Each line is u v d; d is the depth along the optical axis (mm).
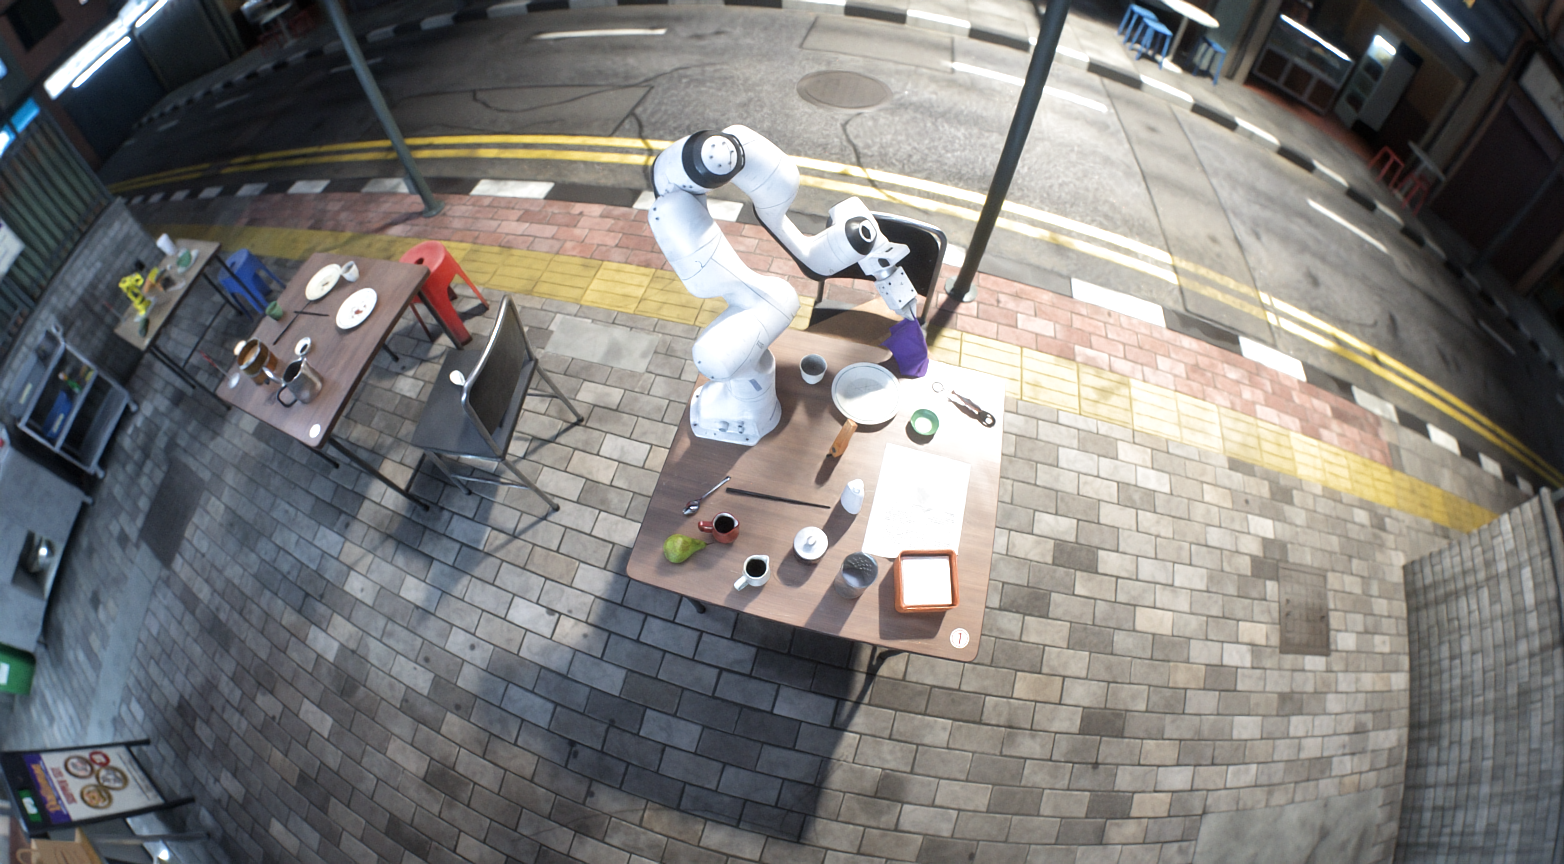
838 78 3568
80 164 1613
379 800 1403
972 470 1246
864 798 1474
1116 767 1426
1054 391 2214
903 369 1383
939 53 3891
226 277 2240
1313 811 1101
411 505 2019
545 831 1411
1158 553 1818
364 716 1568
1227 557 1771
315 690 1596
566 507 2015
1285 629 1566
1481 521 1540
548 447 2144
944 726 1579
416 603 1813
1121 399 2183
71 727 1163
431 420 1676
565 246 2728
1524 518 732
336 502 2022
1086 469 2021
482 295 2584
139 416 2314
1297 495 1870
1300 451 1984
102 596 1648
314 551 1900
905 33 4105
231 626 1689
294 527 1954
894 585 1112
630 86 3615
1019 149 1734
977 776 1480
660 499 1234
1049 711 1567
